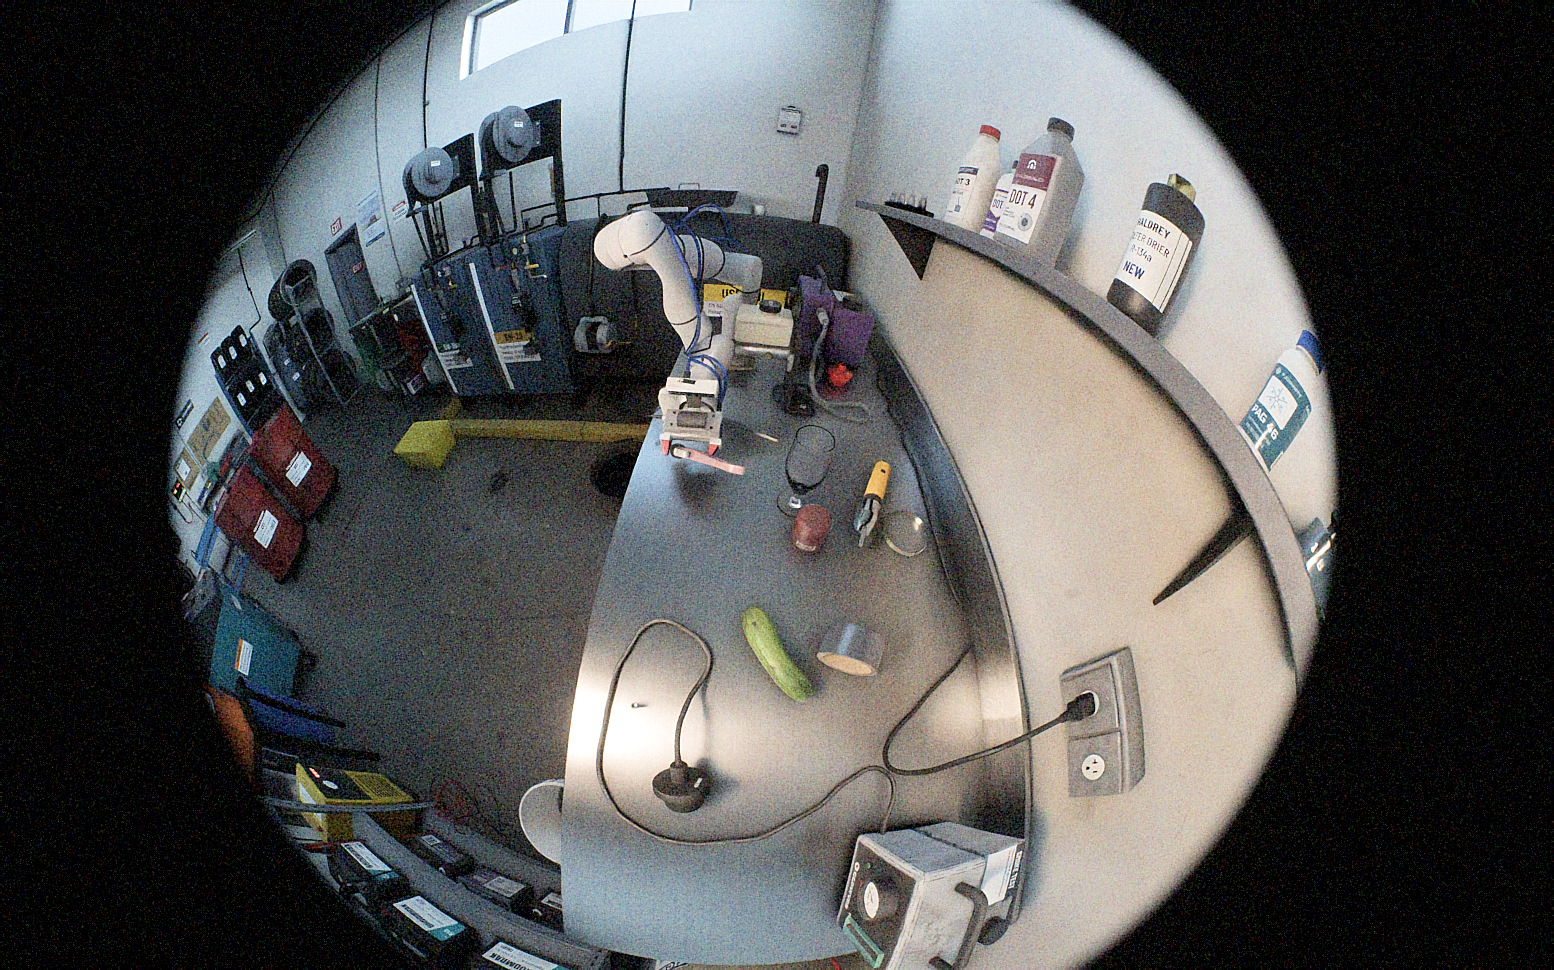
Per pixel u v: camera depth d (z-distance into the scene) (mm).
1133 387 219
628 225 359
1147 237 79
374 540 1216
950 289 648
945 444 680
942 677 445
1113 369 249
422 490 1523
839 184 1459
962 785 322
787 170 1414
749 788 336
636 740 363
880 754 372
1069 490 348
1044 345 382
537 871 438
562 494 1660
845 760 368
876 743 384
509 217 1455
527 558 1397
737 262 707
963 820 278
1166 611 151
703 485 662
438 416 1839
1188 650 102
